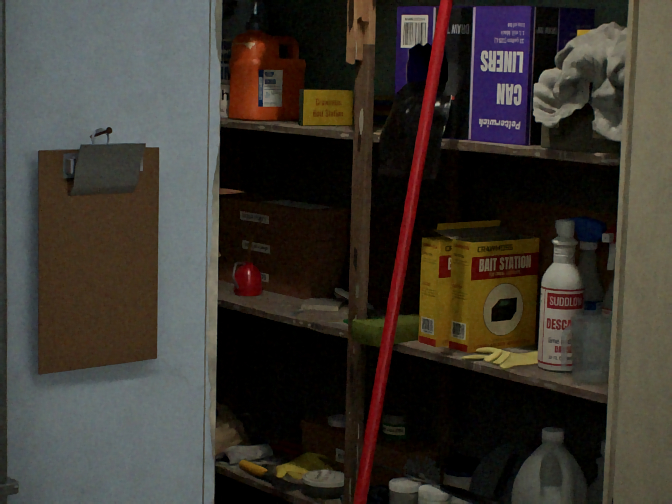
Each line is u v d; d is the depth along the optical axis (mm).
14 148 1671
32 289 1708
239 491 4232
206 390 1882
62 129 1708
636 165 2361
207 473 1899
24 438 1725
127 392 1809
